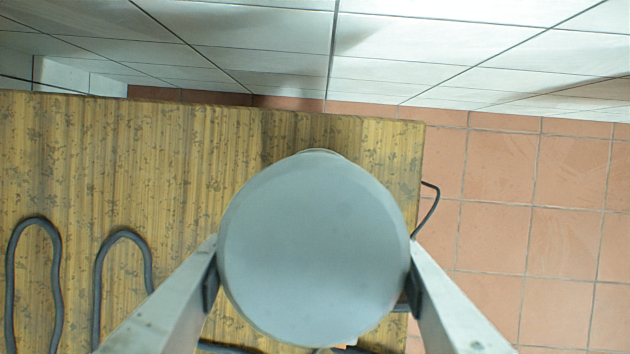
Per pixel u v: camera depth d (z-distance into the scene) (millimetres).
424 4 367
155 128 335
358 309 137
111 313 344
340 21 437
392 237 136
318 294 137
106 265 341
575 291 1231
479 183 1215
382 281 137
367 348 344
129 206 338
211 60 722
